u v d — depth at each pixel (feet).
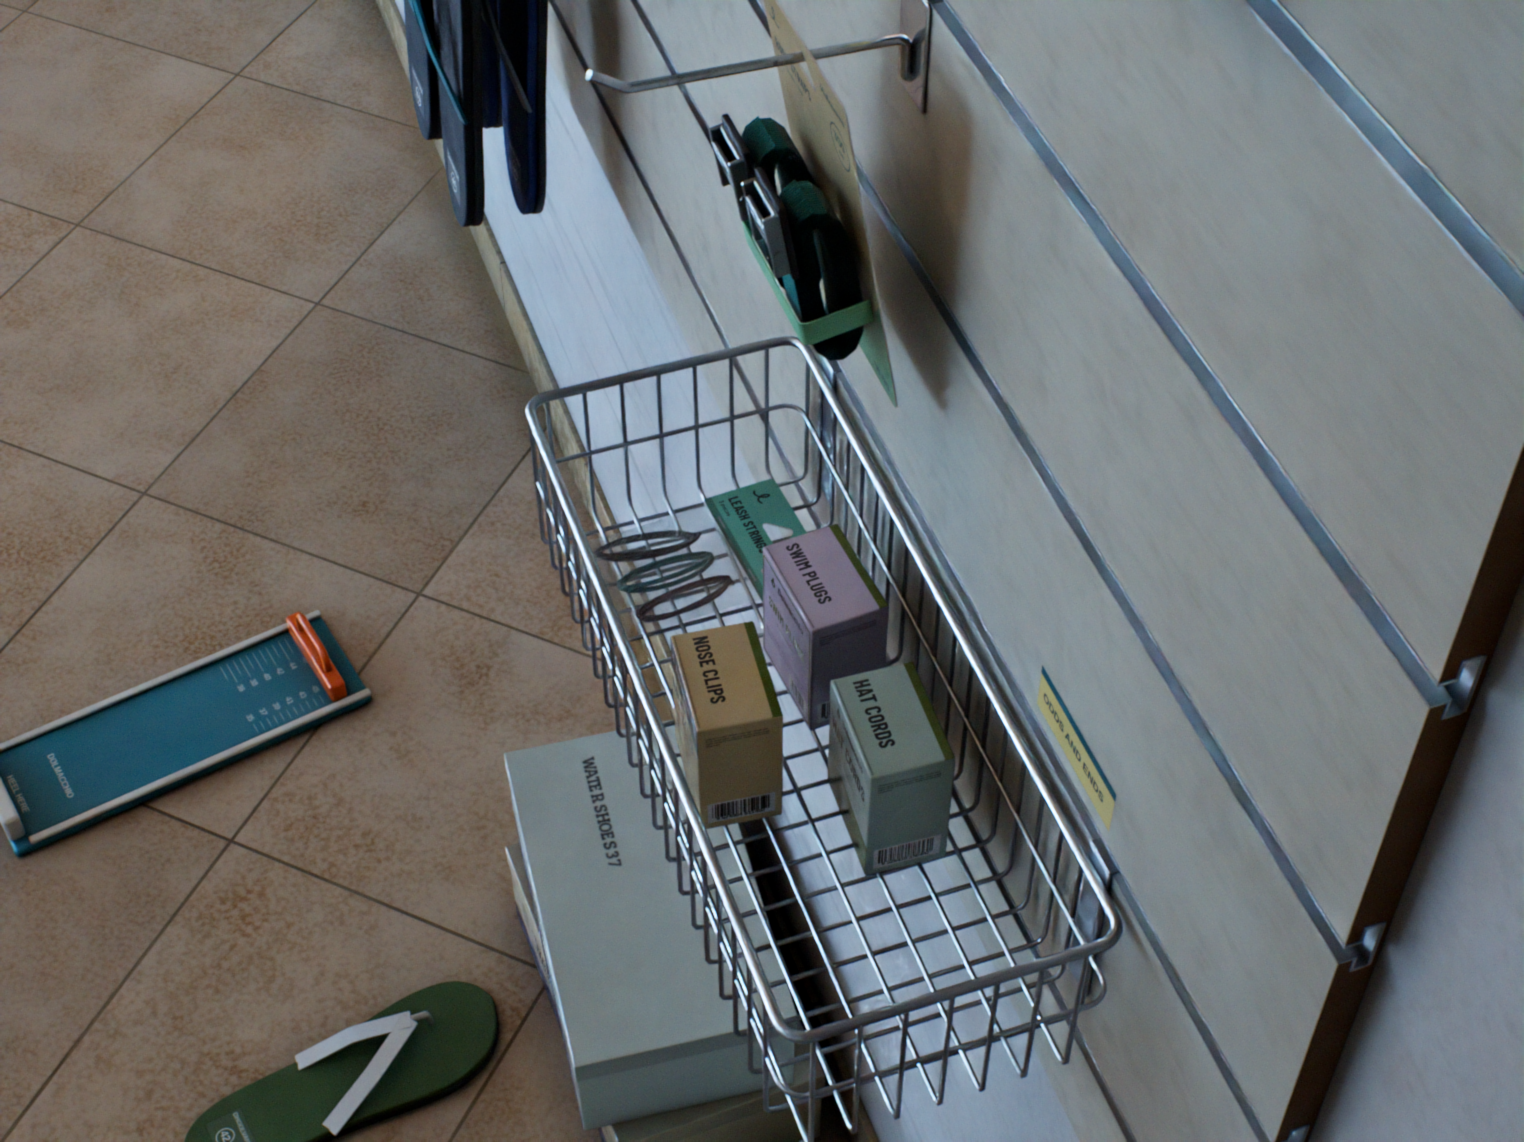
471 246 8.440
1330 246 2.276
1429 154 2.062
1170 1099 3.356
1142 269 2.723
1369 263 2.212
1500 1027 2.460
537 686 6.984
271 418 7.800
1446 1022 2.578
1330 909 2.662
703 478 5.713
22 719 6.888
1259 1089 3.012
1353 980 2.728
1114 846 3.317
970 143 3.170
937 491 3.707
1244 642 2.708
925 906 4.665
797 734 5.409
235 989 6.239
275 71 9.199
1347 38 2.148
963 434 3.510
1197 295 2.596
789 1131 5.850
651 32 4.837
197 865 6.522
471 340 8.080
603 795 5.886
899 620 4.111
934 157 3.325
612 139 5.470
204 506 7.510
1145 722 3.078
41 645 7.091
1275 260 2.395
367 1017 6.180
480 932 6.369
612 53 5.234
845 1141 5.929
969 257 3.288
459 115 5.167
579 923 5.616
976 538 3.575
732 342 4.810
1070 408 3.057
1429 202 2.090
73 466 7.636
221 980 6.258
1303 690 2.586
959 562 3.688
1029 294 3.097
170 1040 6.129
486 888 6.471
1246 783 2.805
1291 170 2.314
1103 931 3.458
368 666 7.037
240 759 6.786
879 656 3.933
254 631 7.134
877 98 3.506
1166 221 2.626
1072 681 3.315
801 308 3.433
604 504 7.180
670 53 4.703
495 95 5.609
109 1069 6.068
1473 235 2.057
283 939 6.351
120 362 7.994
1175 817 3.059
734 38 4.205
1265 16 2.296
